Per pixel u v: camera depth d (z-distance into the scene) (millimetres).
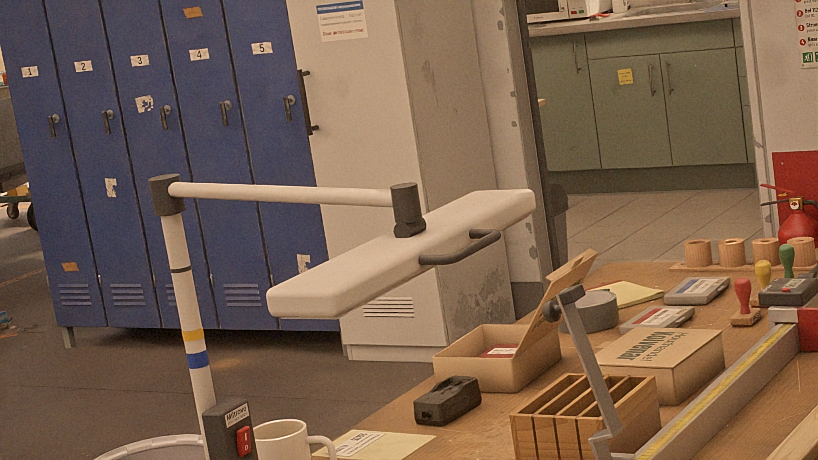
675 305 2757
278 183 6000
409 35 5554
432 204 5663
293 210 5996
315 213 5945
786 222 5379
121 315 6605
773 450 2030
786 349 2355
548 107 8292
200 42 6022
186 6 6013
